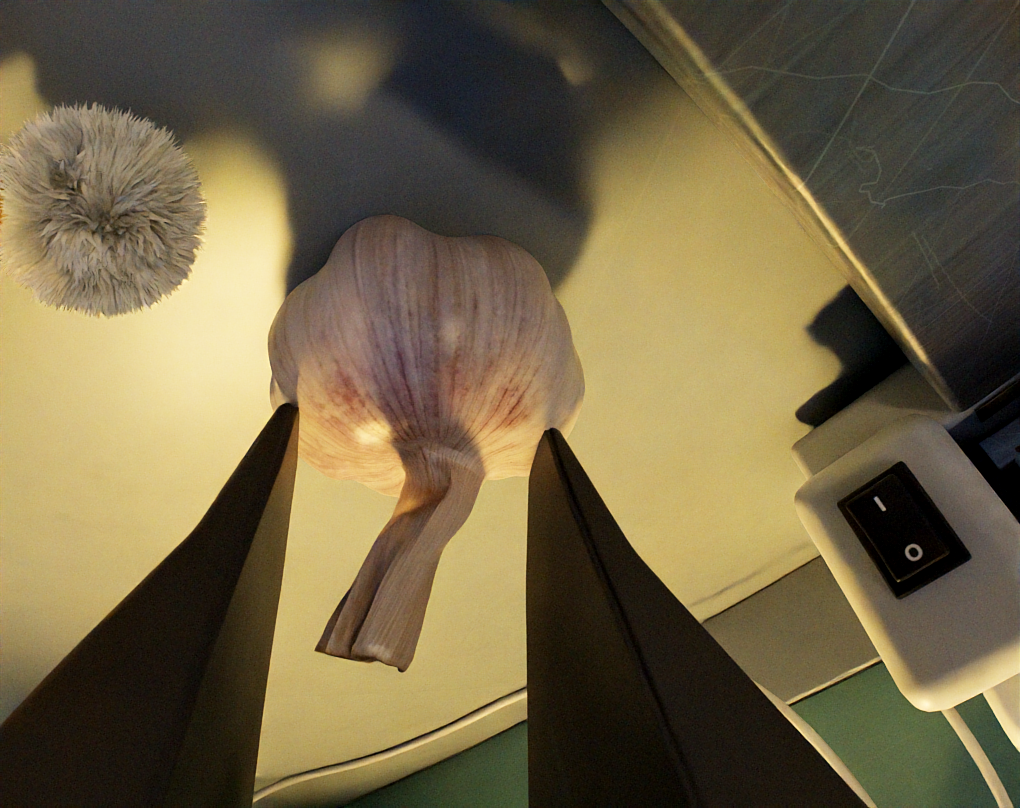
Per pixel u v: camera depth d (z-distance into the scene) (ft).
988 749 0.901
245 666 0.224
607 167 0.358
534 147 0.335
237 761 0.221
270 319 0.372
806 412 0.683
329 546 0.605
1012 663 0.369
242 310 0.361
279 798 1.713
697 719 0.189
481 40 0.282
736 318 0.509
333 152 0.304
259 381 0.409
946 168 0.278
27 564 0.488
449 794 1.774
